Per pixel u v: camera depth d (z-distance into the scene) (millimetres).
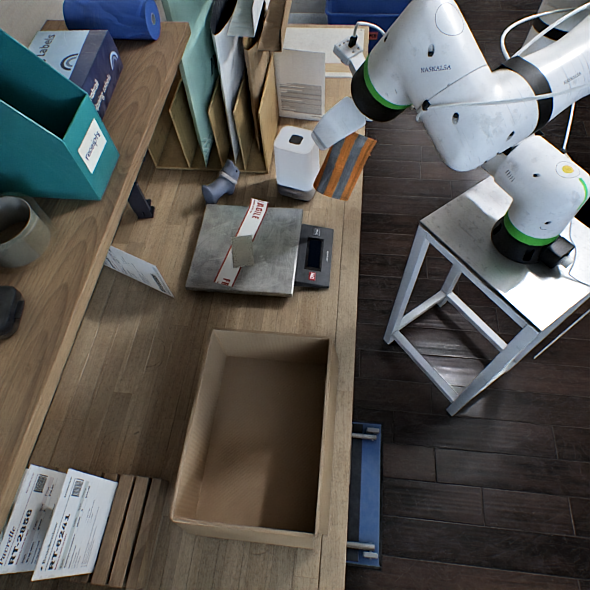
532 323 1051
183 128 1172
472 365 1866
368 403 1806
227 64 1018
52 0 878
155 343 994
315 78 1212
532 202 990
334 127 744
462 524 1579
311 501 818
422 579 1504
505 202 1232
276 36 1025
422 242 1261
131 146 677
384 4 2879
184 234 1143
